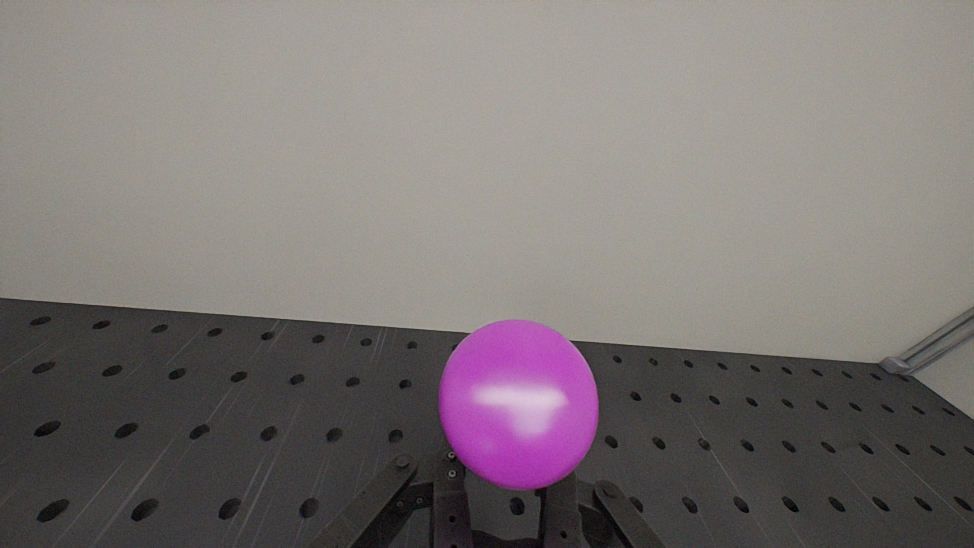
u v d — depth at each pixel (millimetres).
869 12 207
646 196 279
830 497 284
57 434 224
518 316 362
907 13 209
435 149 244
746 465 295
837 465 311
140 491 206
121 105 215
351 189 260
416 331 362
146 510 207
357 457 244
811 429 343
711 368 395
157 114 220
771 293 362
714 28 208
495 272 321
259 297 324
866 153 266
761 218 299
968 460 344
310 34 198
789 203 291
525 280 330
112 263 290
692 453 295
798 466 303
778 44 215
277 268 303
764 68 223
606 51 212
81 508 195
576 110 233
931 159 273
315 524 207
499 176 260
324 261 301
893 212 304
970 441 368
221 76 209
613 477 265
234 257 293
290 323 341
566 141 246
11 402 236
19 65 199
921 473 320
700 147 255
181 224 270
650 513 247
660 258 322
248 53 202
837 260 337
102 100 213
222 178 249
